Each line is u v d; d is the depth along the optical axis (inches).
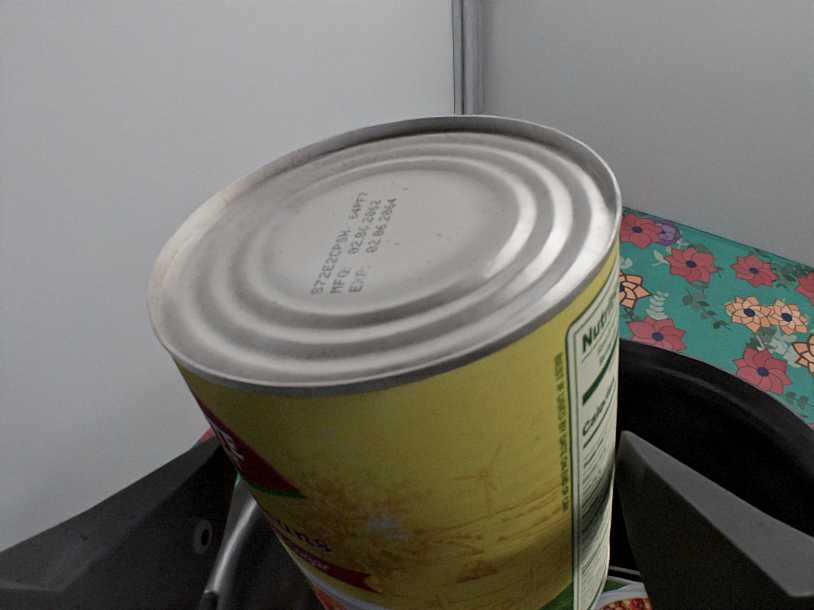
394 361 3.00
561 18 28.95
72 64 14.69
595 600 5.61
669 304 28.44
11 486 16.98
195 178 20.02
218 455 4.50
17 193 14.61
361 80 26.07
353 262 3.78
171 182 19.18
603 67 29.47
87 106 15.57
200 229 4.52
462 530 3.63
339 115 25.62
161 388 21.77
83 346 18.13
